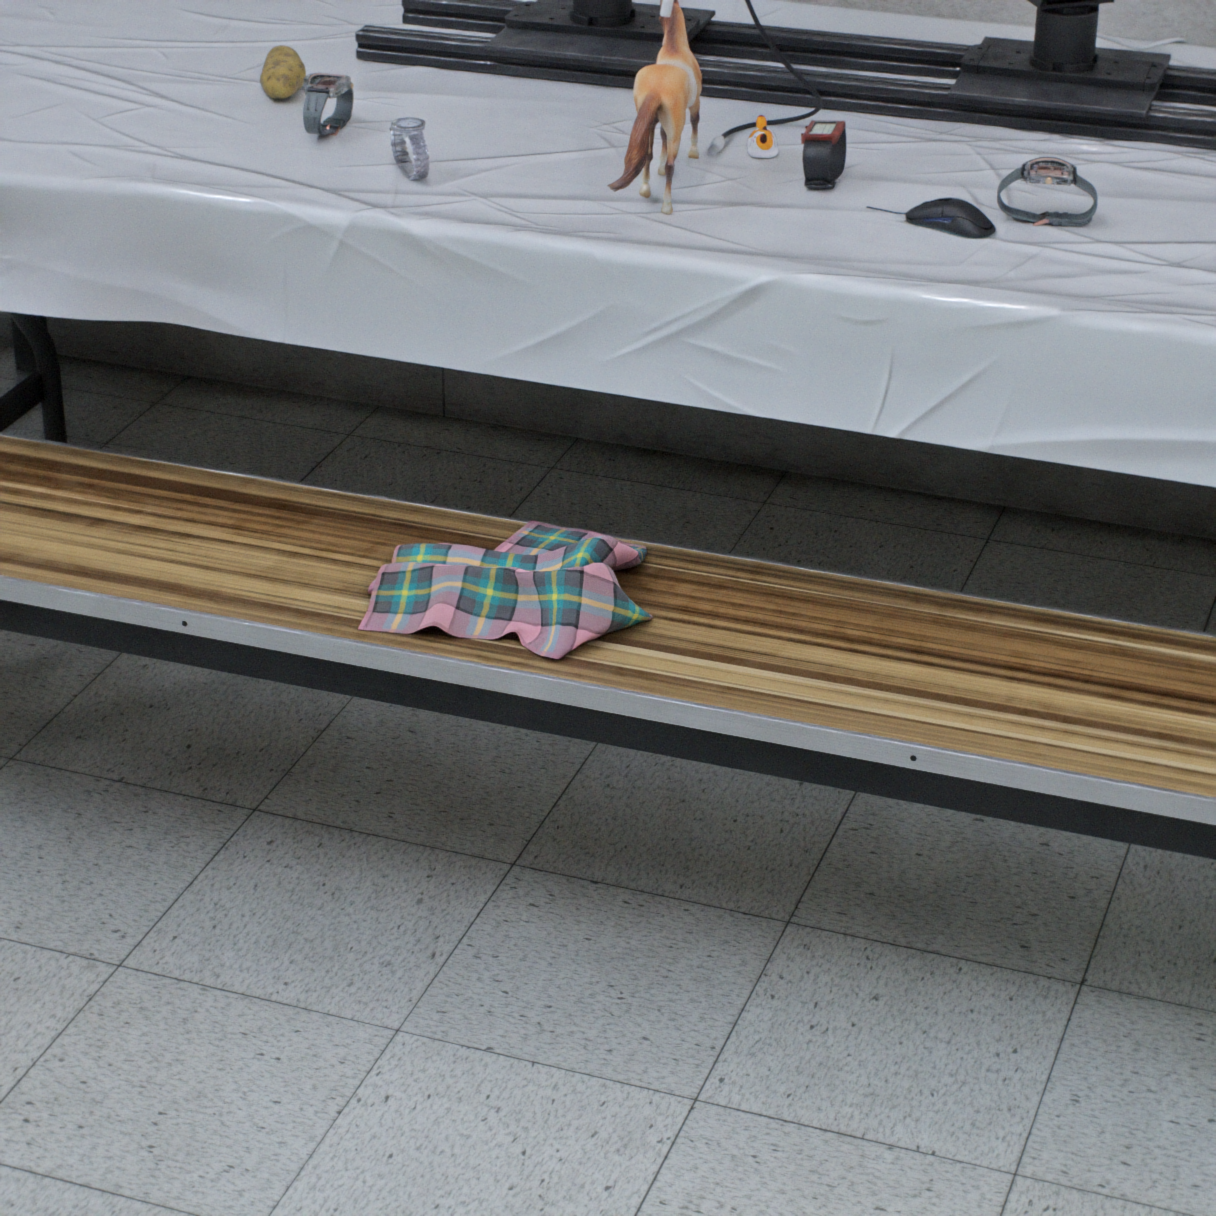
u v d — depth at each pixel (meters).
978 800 2.314
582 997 2.708
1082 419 2.347
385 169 2.633
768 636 2.453
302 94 2.830
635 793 3.035
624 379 2.483
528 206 2.546
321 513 2.661
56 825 2.972
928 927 2.815
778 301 2.383
